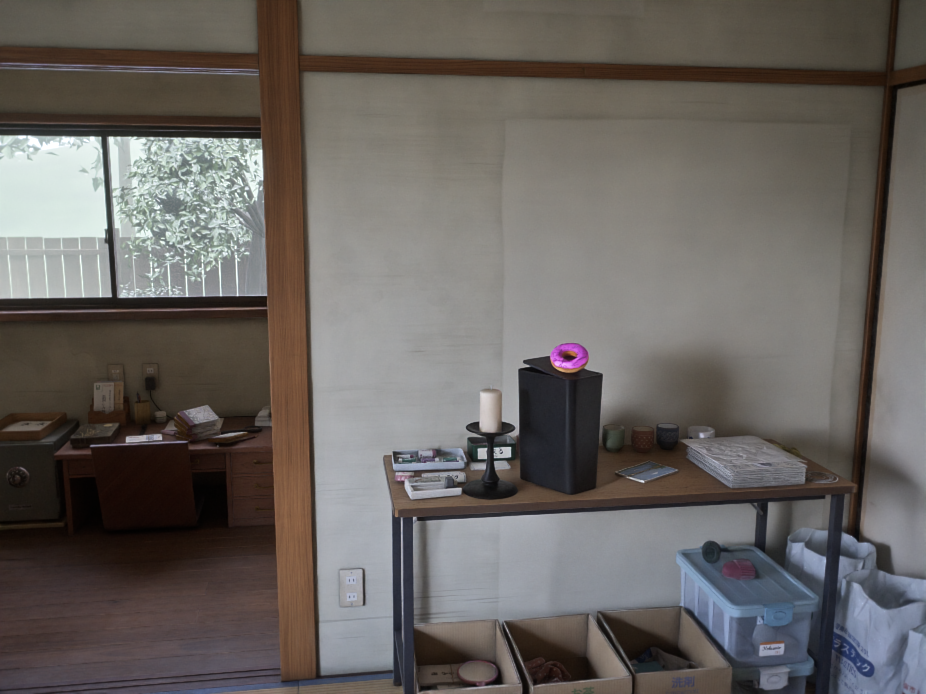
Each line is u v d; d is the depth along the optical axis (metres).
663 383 2.832
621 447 2.714
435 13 2.522
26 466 4.023
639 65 2.629
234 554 3.782
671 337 2.809
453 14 2.531
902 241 2.732
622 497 2.299
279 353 2.603
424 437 2.736
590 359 2.778
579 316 2.748
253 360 4.568
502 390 2.750
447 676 2.580
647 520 2.907
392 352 2.673
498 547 2.839
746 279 2.816
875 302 2.872
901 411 2.757
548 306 2.727
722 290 2.809
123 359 4.463
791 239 2.816
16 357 4.379
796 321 2.869
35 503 4.058
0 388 4.393
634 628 2.748
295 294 2.581
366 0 2.486
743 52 2.686
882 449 2.857
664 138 2.693
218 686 2.756
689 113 2.692
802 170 2.782
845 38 2.730
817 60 2.727
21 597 3.367
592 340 2.769
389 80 2.534
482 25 2.549
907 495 2.737
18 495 4.040
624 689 2.355
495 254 2.672
